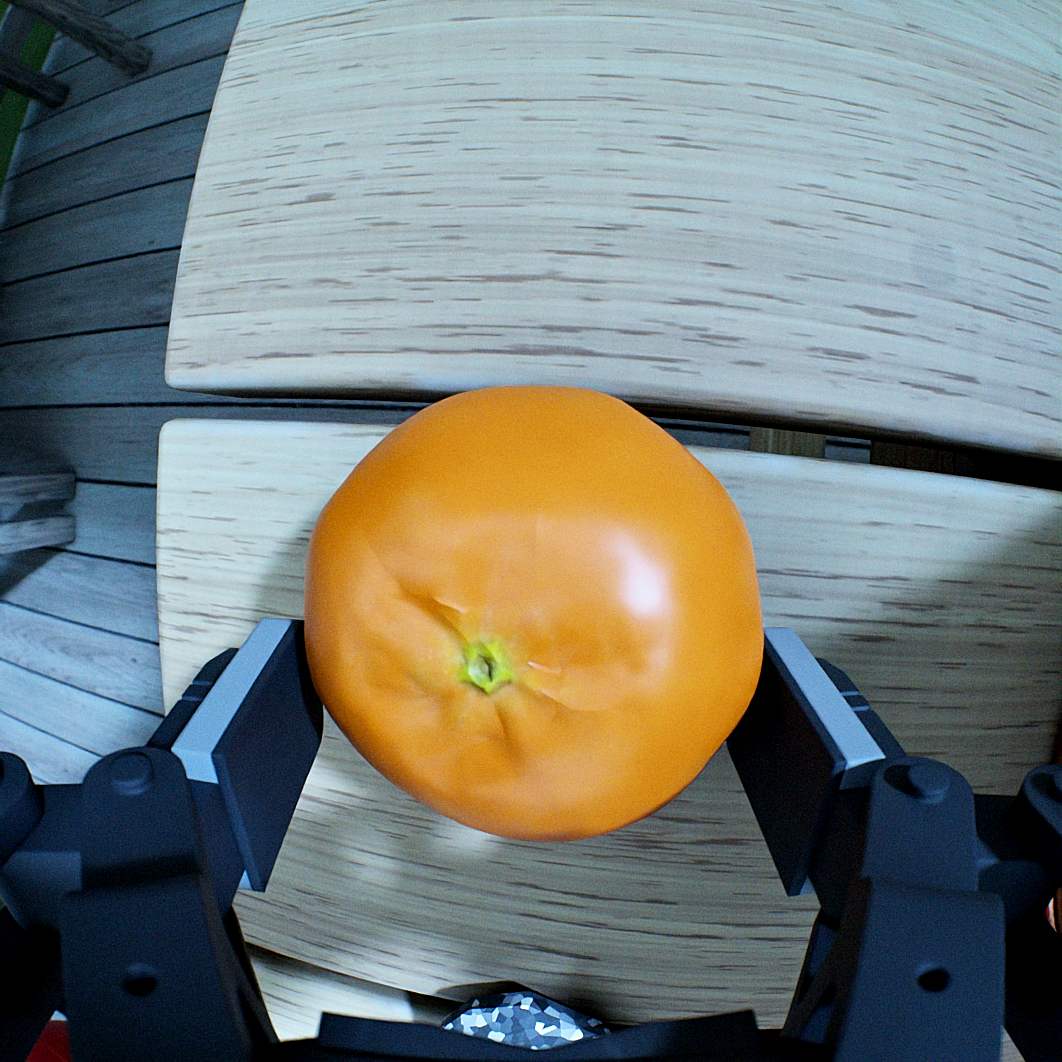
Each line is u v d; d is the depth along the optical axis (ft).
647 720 0.234
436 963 0.447
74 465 3.259
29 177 3.187
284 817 0.272
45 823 0.176
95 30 2.406
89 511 3.266
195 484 0.436
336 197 0.402
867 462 2.654
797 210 0.361
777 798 0.271
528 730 0.237
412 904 0.444
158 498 0.444
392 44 0.385
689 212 0.371
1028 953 0.174
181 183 3.003
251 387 0.431
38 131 3.155
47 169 3.156
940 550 0.367
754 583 0.278
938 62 0.328
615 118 0.371
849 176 0.352
